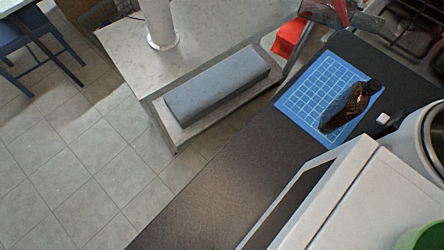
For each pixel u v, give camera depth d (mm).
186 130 1468
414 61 783
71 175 1500
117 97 1722
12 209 1418
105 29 899
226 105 1538
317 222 329
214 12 938
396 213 333
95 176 1499
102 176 1500
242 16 931
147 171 1515
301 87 719
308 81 728
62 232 1373
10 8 1056
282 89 719
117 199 1446
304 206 354
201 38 886
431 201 340
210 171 620
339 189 347
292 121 678
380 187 347
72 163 1530
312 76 735
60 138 1596
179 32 896
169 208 583
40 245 1345
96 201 1441
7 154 1549
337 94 711
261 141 653
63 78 1781
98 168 1519
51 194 1454
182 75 822
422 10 816
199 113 1413
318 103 698
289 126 672
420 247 309
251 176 616
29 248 1339
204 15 931
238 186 606
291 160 633
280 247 317
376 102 704
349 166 360
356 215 331
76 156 1548
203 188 603
